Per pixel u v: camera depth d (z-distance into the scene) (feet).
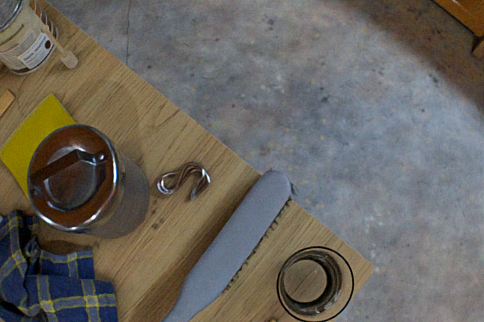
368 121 4.234
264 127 4.230
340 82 4.334
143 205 1.608
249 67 4.382
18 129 1.728
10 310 1.506
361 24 4.501
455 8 3.994
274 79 4.347
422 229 3.974
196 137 1.755
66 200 1.258
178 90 4.335
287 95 4.305
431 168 4.114
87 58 1.854
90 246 1.656
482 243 3.920
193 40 4.469
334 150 4.169
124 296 1.610
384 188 4.075
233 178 1.714
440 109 4.261
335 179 4.103
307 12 4.538
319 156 4.157
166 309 1.598
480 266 3.864
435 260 3.899
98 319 1.547
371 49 4.425
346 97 4.295
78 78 1.831
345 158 4.149
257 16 4.529
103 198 1.240
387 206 4.035
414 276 3.870
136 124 1.772
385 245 3.948
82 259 1.621
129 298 1.608
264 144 4.191
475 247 3.913
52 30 1.820
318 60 4.394
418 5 4.578
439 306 3.788
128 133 1.764
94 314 1.537
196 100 4.306
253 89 4.324
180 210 1.688
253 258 1.642
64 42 1.882
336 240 1.652
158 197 1.700
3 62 1.714
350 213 4.026
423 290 3.833
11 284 1.426
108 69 1.837
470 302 3.780
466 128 4.210
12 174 1.731
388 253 3.930
